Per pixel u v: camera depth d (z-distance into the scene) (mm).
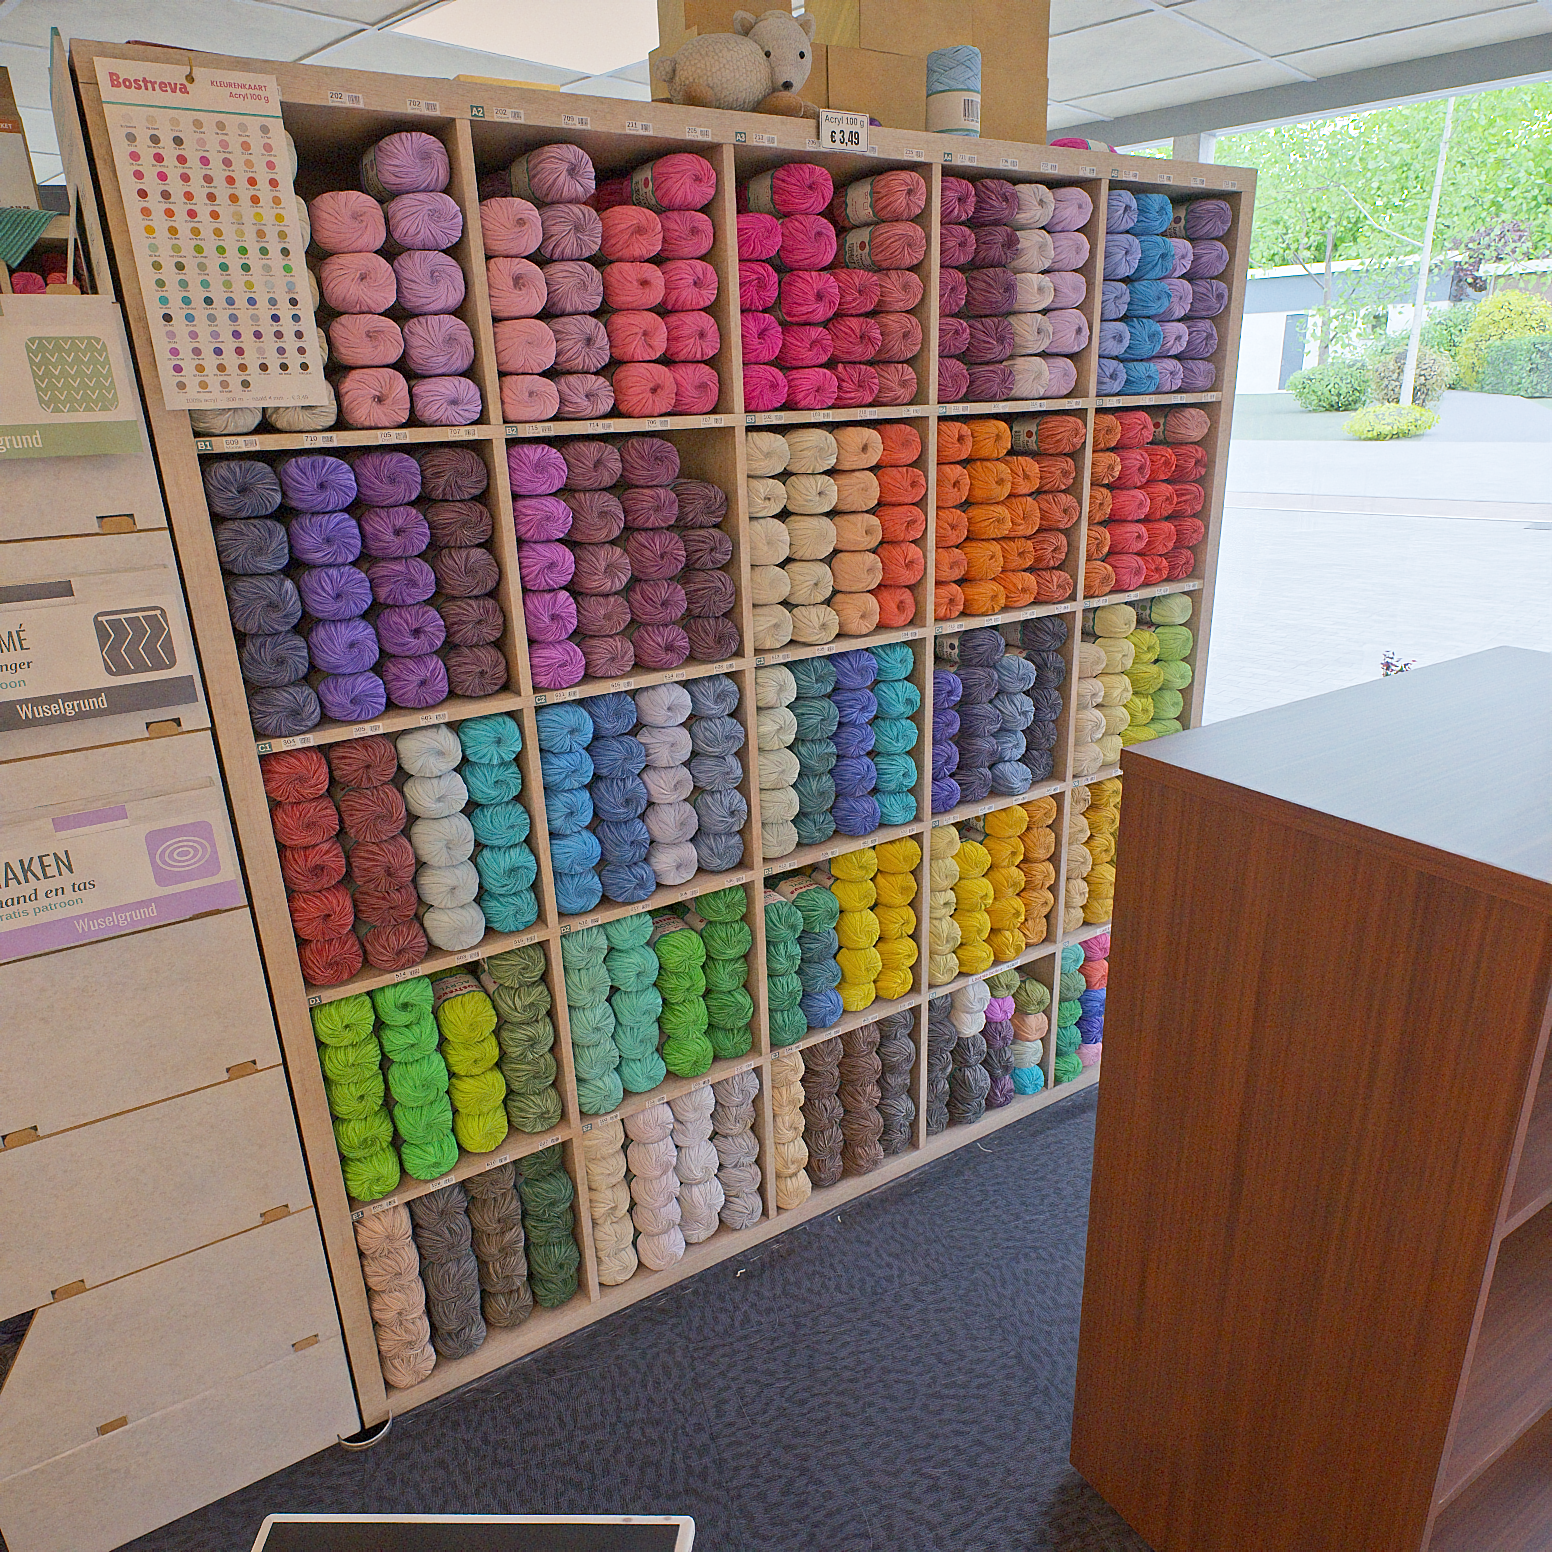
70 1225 1372
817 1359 1784
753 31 1512
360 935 1524
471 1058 1625
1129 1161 1355
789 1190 2028
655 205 1478
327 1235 1563
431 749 1449
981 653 1914
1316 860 1051
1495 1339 1307
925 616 1845
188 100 1123
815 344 1604
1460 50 2917
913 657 1873
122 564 1213
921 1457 1616
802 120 1490
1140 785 1217
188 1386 1513
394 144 1263
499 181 1500
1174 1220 1310
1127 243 1837
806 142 1501
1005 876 2132
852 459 1683
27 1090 1306
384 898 1484
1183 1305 1326
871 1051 2050
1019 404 1824
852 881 1938
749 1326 1851
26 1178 1330
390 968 1495
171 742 1286
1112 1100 1358
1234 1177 1218
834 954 2008
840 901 1952
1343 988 1054
